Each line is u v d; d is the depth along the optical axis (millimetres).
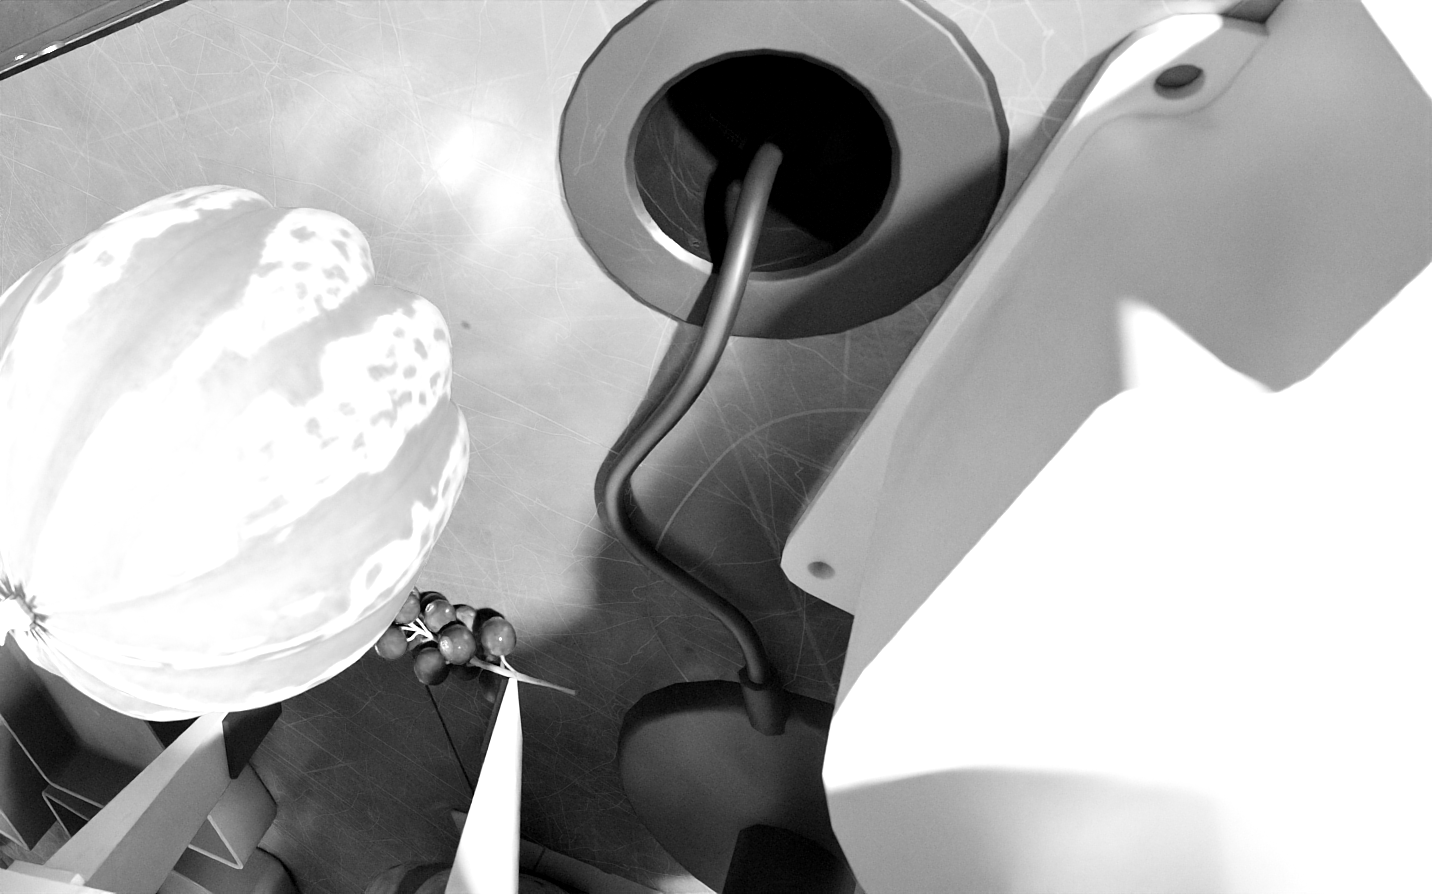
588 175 186
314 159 229
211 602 176
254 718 248
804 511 200
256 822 448
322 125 222
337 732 383
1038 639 104
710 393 198
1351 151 88
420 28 193
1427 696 84
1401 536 80
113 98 260
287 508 174
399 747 359
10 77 282
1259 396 81
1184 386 84
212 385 176
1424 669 84
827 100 599
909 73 145
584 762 294
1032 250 136
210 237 200
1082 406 93
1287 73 108
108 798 532
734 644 231
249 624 177
